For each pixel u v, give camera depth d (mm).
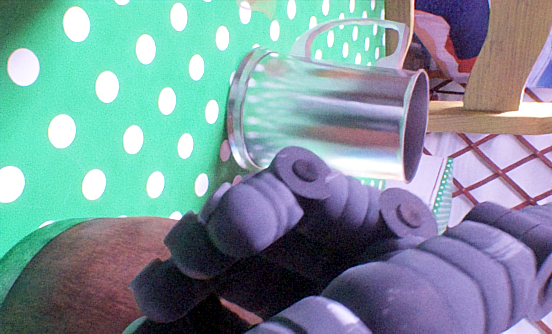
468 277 69
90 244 231
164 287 97
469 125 868
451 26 2744
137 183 334
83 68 281
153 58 331
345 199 93
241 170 454
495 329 70
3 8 235
